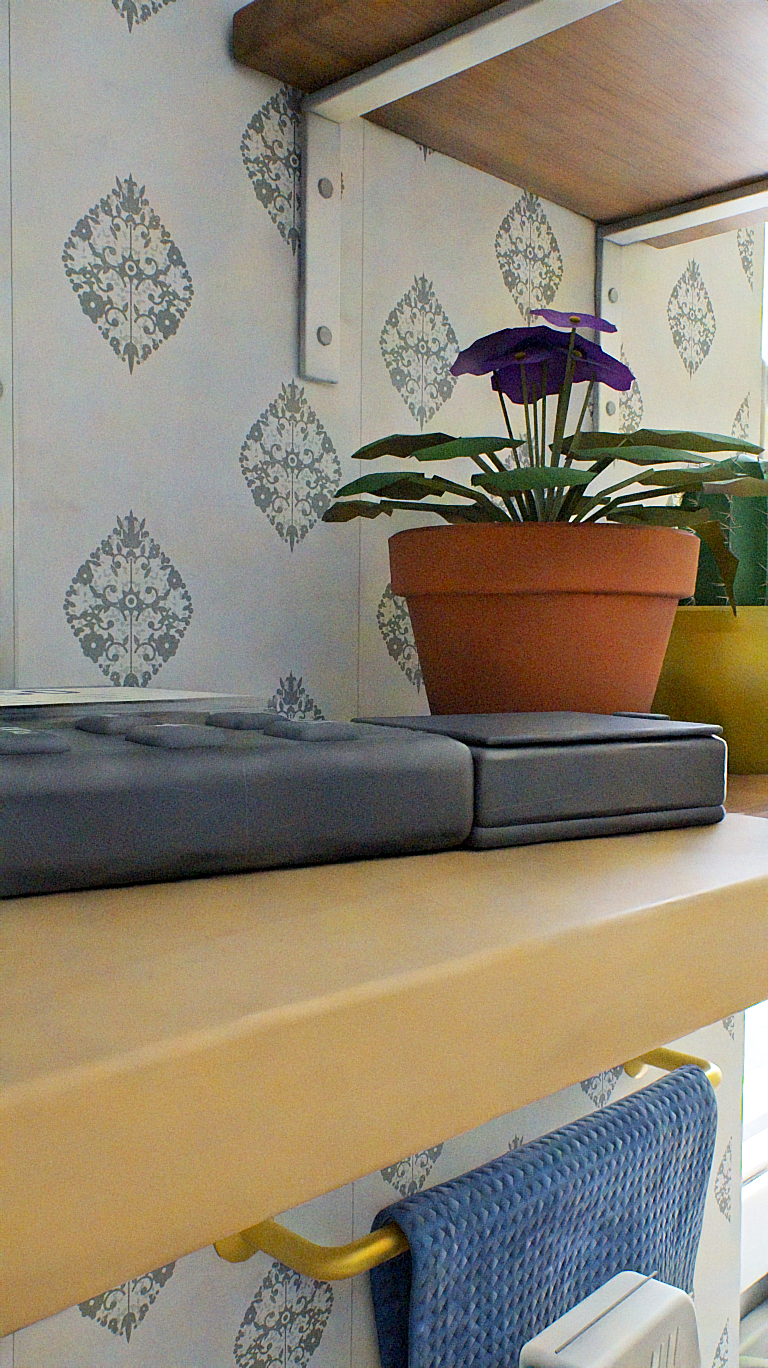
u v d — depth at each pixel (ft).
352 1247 1.256
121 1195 0.310
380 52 1.230
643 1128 1.601
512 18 1.129
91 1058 0.308
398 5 1.139
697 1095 1.706
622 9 1.143
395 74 1.242
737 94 1.317
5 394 1.049
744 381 2.070
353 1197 1.465
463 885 0.525
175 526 1.238
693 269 1.937
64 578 1.149
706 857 0.601
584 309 1.731
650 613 1.169
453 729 0.645
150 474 1.214
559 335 1.223
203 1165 0.329
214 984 0.373
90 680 1.174
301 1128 0.355
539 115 1.372
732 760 1.481
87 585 1.168
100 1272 0.307
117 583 1.192
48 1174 0.295
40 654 1.135
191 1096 0.325
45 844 0.481
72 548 1.154
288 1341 1.398
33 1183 0.292
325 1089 0.361
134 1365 1.245
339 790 0.556
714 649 1.449
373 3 1.136
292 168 1.331
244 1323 1.349
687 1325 1.295
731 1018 2.127
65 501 1.147
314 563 1.378
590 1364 1.143
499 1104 0.422
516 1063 0.428
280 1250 1.270
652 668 1.202
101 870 0.496
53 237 1.128
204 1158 0.329
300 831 0.545
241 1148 0.338
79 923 0.447
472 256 1.552
